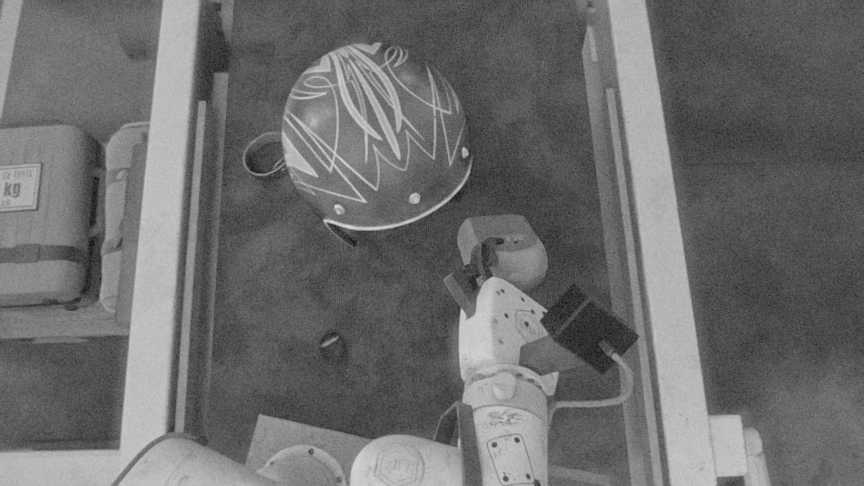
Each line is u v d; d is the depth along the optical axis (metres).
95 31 2.114
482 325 0.545
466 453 0.454
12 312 1.704
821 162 1.987
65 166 1.603
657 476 0.800
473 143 0.970
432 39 1.021
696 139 2.008
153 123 0.922
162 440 0.571
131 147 1.592
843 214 1.939
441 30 1.026
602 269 0.916
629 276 0.874
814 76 2.073
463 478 0.437
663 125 0.923
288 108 0.760
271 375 0.873
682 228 1.925
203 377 0.894
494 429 0.477
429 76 0.742
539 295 0.659
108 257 1.528
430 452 0.457
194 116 1.066
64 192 1.585
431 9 1.037
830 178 1.972
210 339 0.909
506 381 0.492
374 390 0.868
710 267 1.892
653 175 0.901
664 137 0.917
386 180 0.699
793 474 1.729
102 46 2.098
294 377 0.873
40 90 2.052
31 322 1.697
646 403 0.825
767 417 1.771
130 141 1.594
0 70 2.072
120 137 1.606
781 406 1.780
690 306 0.849
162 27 0.967
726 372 1.806
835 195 1.957
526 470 0.456
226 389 0.868
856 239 1.917
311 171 0.726
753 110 2.037
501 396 0.492
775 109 2.038
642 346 0.846
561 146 0.969
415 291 0.906
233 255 0.920
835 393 1.790
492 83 0.999
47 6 2.142
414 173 0.703
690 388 0.819
